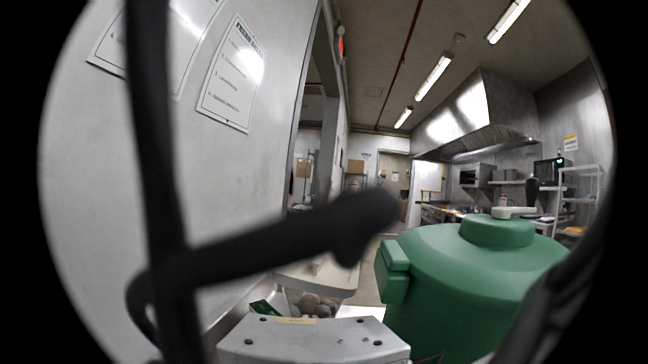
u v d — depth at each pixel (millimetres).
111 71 64
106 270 58
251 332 87
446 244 184
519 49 789
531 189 169
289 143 620
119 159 101
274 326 105
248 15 262
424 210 3859
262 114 417
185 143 204
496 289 79
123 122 100
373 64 1962
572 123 548
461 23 934
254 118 384
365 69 2103
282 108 529
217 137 273
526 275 70
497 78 1317
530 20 395
